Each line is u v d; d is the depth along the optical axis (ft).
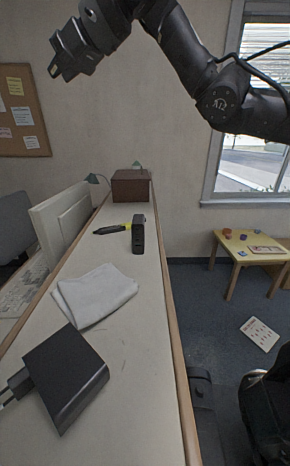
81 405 0.529
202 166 4.903
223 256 6.460
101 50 1.194
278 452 1.317
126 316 0.868
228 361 3.683
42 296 0.988
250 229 5.699
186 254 6.382
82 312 0.795
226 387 2.873
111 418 0.549
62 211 1.914
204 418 2.504
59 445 0.501
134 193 2.394
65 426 0.495
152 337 0.775
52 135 4.464
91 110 4.225
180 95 4.117
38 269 2.694
